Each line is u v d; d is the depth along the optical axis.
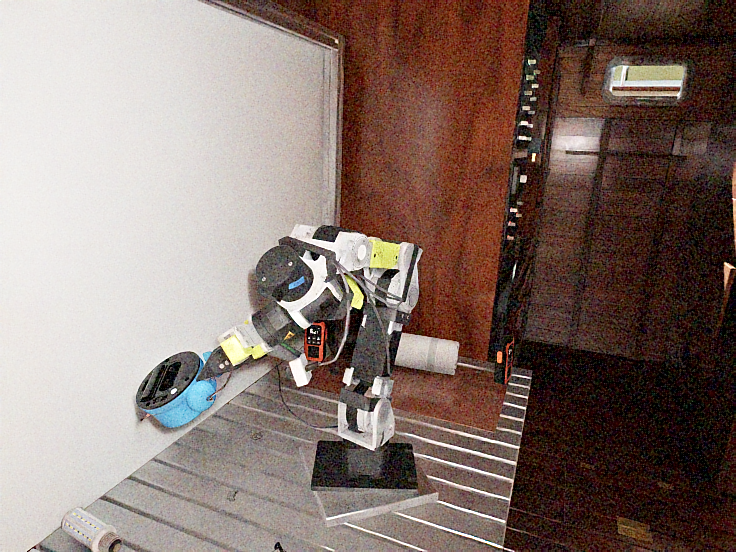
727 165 2.553
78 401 0.736
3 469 0.645
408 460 0.883
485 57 1.247
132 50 0.738
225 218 0.999
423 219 1.412
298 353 0.659
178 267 0.893
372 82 1.371
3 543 0.659
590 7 2.372
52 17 0.622
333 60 1.277
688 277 2.968
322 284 0.609
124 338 0.801
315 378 1.218
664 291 3.249
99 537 0.684
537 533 1.796
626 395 2.828
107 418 0.791
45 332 0.672
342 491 0.810
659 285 3.256
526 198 2.711
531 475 2.109
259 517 0.772
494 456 0.948
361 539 0.739
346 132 1.435
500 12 1.210
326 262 0.591
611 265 3.346
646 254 3.256
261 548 0.715
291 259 0.570
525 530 1.808
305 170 1.276
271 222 1.160
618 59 2.914
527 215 2.730
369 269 0.840
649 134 3.091
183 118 0.854
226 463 0.895
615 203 3.257
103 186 0.725
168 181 0.842
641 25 2.601
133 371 0.828
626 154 3.115
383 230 1.466
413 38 1.301
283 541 0.729
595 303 3.406
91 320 0.738
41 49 0.615
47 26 0.618
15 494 0.665
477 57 1.254
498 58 1.236
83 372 0.737
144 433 0.872
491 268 1.372
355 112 1.410
